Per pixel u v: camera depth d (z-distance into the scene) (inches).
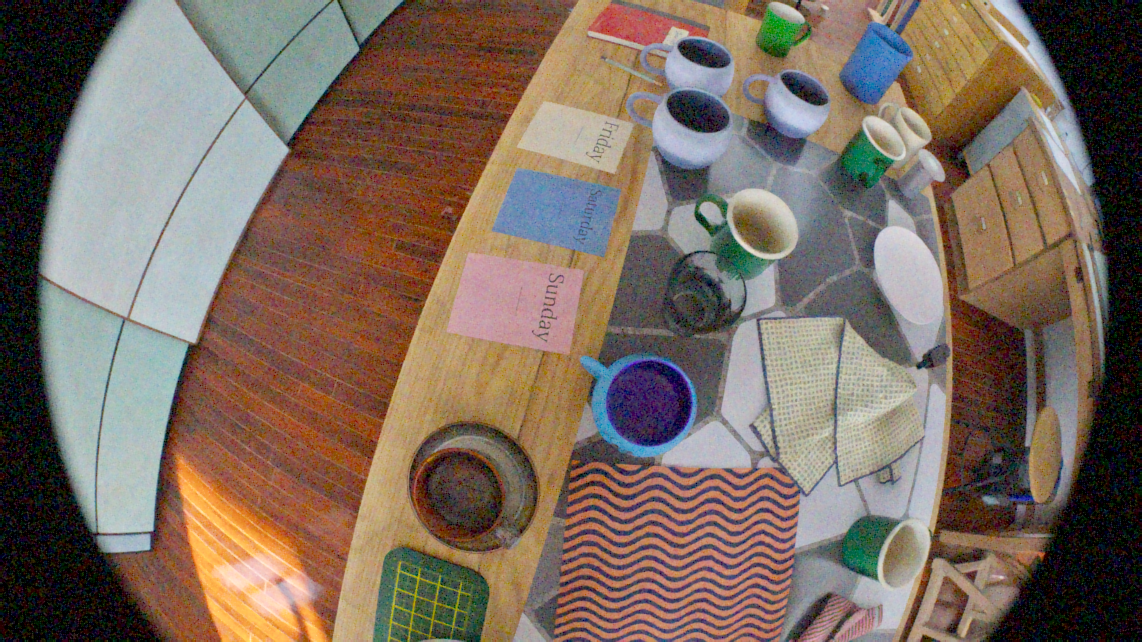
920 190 19.63
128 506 29.23
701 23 25.97
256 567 36.17
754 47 25.17
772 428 15.92
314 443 42.97
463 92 61.83
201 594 32.61
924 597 32.82
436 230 52.75
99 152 21.01
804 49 25.67
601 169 20.63
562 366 17.31
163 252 36.77
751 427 16.07
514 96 61.18
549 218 19.63
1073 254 22.44
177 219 38.13
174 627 28.04
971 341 47.04
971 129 54.68
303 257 51.64
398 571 13.98
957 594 32.11
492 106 60.44
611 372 14.87
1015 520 34.39
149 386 37.02
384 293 49.73
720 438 16.17
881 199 20.56
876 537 12.07
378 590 13.70
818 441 15.86
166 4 21.09
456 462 15.12
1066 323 34.84
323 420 44.02
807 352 17.19
